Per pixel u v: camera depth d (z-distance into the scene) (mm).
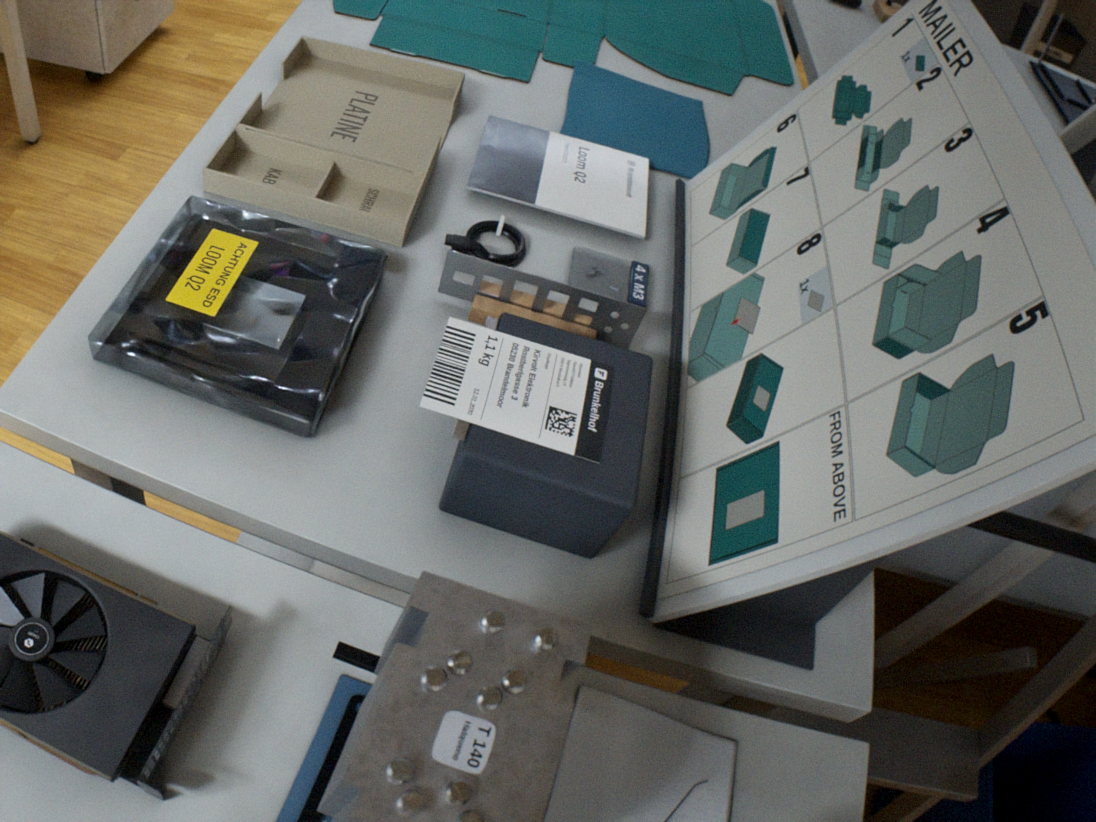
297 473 522
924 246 364
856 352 379
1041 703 489
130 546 491
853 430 350
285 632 444
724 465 436
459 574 460
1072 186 269
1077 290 245
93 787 382
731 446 440
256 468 527
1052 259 267
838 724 629
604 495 412
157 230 699
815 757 336
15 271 1868
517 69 854
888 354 353
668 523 452
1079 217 259
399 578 471
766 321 475
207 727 405
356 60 862
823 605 374
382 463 523
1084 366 225
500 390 469
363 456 528
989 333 290
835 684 365
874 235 412
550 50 882
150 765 367
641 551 455
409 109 806
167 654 407
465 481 458
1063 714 824
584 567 453
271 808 369
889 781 566
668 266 632
